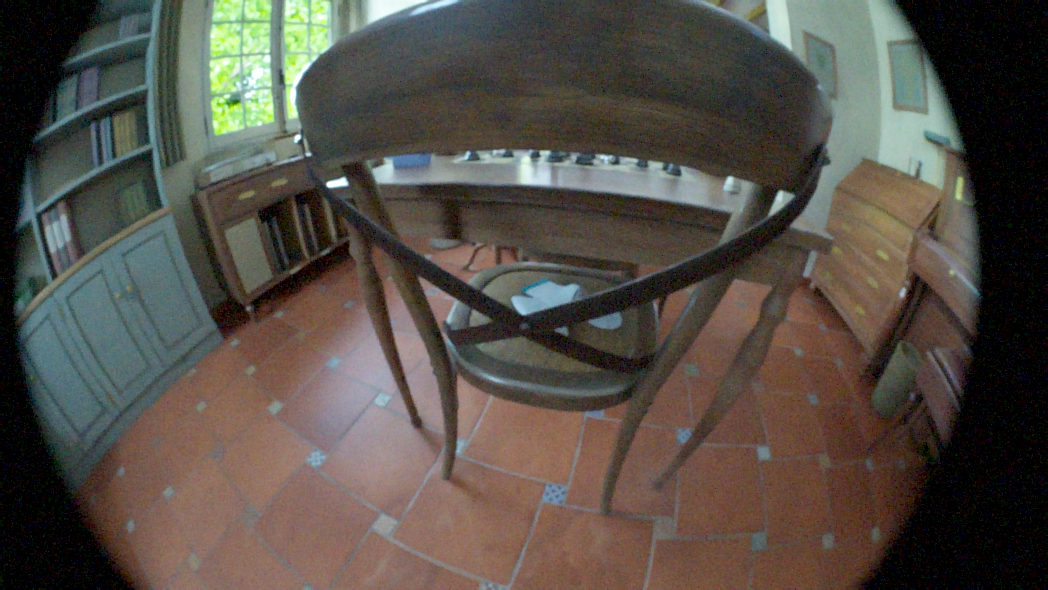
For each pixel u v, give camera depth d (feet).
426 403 3.043
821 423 1.832
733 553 1.143
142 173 2.256
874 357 1.804
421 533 1.766
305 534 1.543
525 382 1.430
